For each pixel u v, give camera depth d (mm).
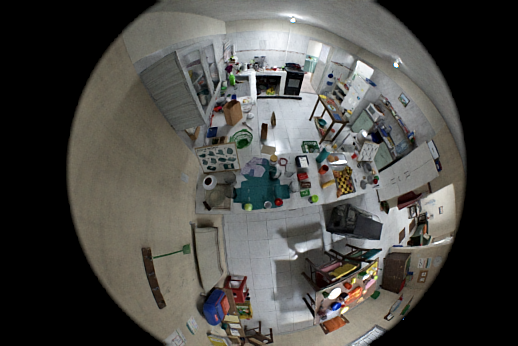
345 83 2759
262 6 384
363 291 593
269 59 2297
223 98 1613
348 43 1340
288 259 1545
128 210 258
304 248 1623
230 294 724
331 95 3296
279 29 1392
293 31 1422
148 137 438
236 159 1087
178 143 786
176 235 613
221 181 1117
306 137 2555
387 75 1042
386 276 862
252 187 1103
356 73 2783
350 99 2251
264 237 1701
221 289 743
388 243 1443
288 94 3084
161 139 568
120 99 151
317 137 2578
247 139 1312
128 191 281
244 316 876
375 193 2027
